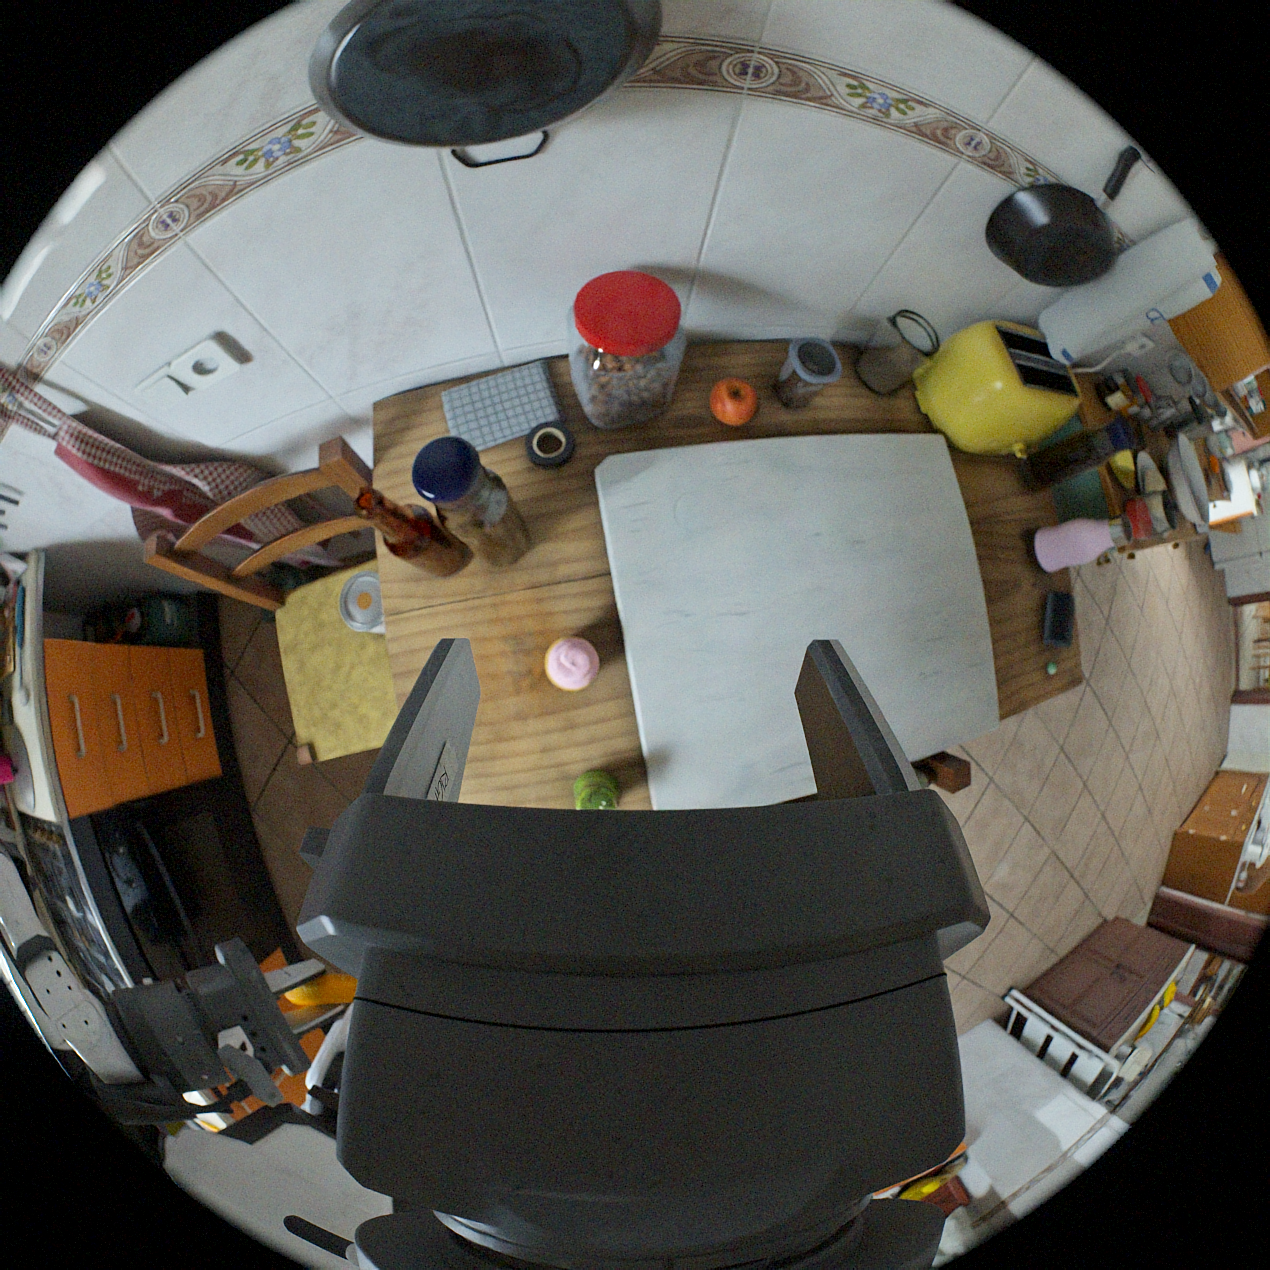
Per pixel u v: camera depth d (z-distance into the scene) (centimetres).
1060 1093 56.7
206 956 78.1
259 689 134.8
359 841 6.2
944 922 5.1
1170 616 154.6
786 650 60.2
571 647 56.7
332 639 94.3
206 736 114.3
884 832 6.3
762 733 59.5
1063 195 18.7
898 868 5.8
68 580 70.0
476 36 9.7
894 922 5.2
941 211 33.3
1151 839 147.4
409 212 31.7
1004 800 143.3
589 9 8.8
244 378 46.2
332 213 27.8
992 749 144.0
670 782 58.8
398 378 60.4
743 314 59.6
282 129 14.6
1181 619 155.5
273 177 19.6
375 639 95.0
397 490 62.3
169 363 34.7
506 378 62.7
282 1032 20.8
